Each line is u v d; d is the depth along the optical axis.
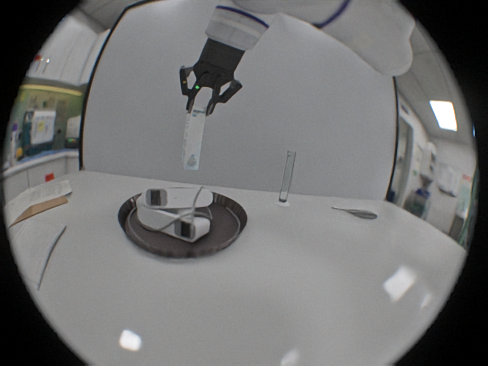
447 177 0.876
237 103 0.510
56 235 0.102
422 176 1.663
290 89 0.512
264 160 0.573
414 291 0.070
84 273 0.093
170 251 0.179
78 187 0.306
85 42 0.340
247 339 0.089
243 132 0.540
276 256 0.230
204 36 0.416
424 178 1.702
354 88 0.525
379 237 0.282
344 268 0.192
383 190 0.703
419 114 1.192
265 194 0.565
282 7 0.071
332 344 0.066
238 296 0.147
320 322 0.102
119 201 0.312
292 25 0.420
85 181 0.367
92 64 0.555
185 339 0.079
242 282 0.170
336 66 0.490
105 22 0.439
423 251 0.157
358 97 0.538
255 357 0.068
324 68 0.492
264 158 0.572
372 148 0.616
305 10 0.065
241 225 0.312
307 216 0.406
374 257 0.205
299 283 0.170
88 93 0.384
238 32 0.151
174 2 0.313
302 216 0.403
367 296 0.119
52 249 0.078
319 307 0.125
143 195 0.241
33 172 0.217
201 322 0.103
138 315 0.086
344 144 0.592
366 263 0.193
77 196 0.257
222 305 0.131
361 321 0.082
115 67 0.388
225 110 0.513
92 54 0.512
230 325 0.105
